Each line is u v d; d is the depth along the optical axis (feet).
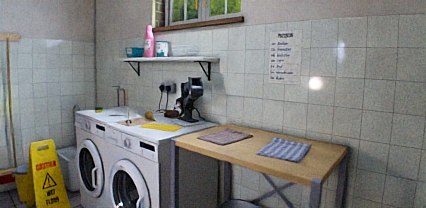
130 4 8.360
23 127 8.227
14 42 7.796
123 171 5.298
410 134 3.728
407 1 3.628
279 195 5.247
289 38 4.937
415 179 3.697
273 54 5.177
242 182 5.891
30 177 6.887
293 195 5.094
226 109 6.053
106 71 9.659
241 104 5.767
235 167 5.994
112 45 9.251
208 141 4.406
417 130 3.660
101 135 6.111
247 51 5.575
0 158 7.666
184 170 5.195
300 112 4.899
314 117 4.731
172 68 7.198
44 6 8.455
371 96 4.081
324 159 3.653
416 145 3.676
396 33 3.770
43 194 6.612
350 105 4.308
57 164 7.087
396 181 3.884
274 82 5.203
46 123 8.855
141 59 7.044
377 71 3.996
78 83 9.721
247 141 4.504
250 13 5.471
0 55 7.488
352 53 4.231
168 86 7.026
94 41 10.105
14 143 7.856
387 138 3.953
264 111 5.402
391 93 3.880
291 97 4.997
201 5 7.103
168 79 7.341
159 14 7.842
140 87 8.264
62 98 9.267
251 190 5.745
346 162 4.261
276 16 5.092
